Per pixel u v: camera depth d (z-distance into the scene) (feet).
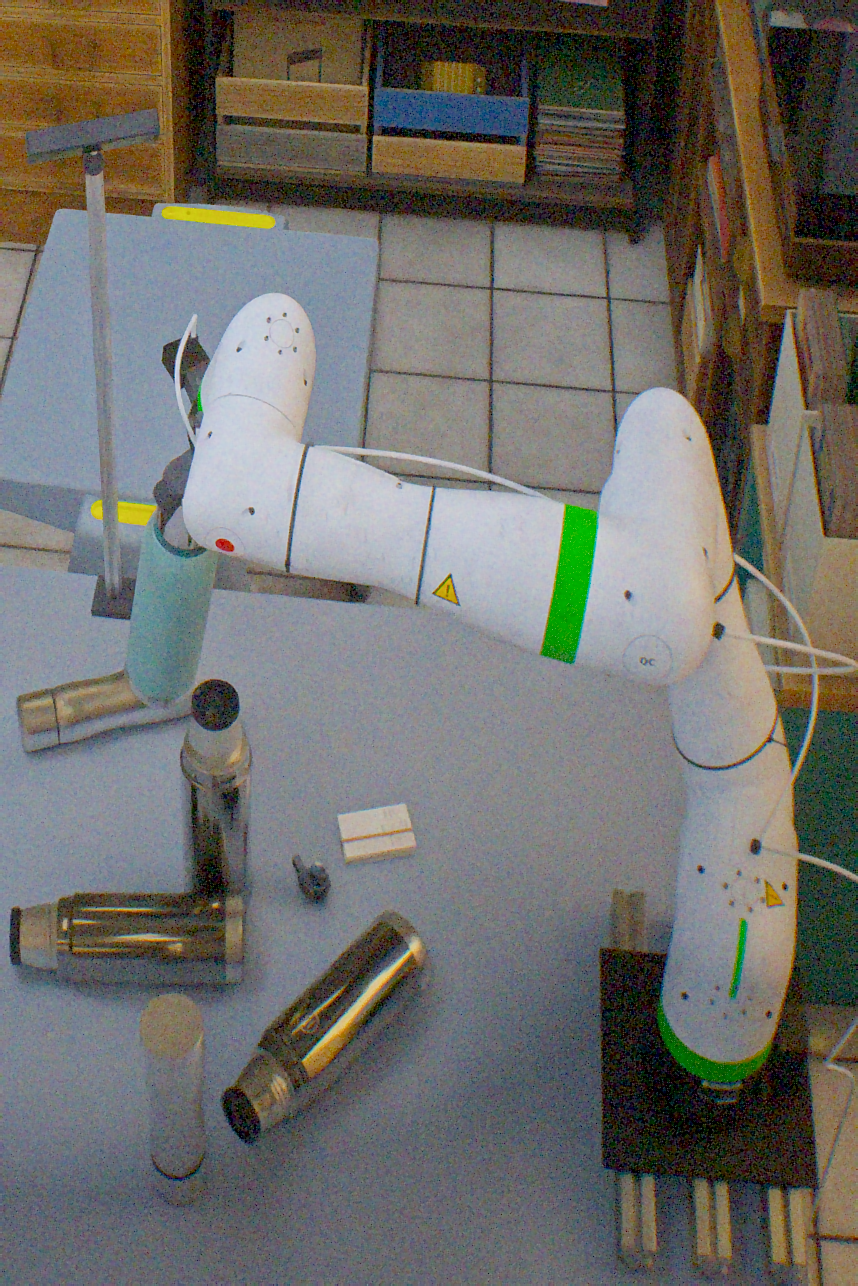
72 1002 7.538
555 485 13.190
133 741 8.445
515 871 7.821
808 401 9.402
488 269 14.876
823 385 9.314
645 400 6.431
